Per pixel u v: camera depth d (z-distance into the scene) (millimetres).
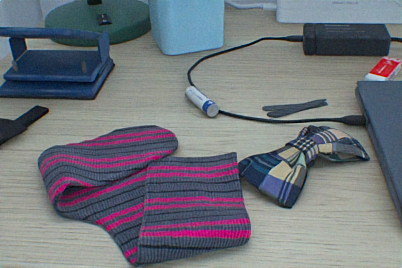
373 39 646
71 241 396
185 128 528
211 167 462
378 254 376
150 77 628
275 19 781
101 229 407
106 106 571
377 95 531
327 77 615
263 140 506
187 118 545
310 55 666
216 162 469
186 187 435
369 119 508
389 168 429
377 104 516
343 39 649
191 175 451
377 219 407
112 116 553
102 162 467
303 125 527
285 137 509
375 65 611
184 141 508
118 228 401
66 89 584
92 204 426
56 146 484
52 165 447
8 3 898
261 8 784
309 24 683
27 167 479
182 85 608
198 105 553
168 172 452
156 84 612
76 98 584
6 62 677
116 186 445
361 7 742
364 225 402
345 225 403
